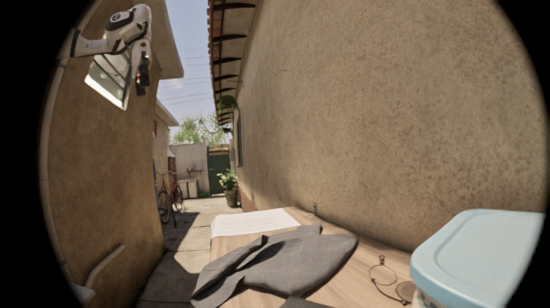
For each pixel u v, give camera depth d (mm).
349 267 208
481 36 72
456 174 150
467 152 134
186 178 5533
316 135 494
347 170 375
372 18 234
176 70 1682
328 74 407
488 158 105
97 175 548
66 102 233
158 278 900
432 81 168
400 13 175
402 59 206
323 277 181
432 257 62
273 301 151
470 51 97
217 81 3139
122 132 873
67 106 247
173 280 941
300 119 587
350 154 362
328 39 381
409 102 213
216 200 4912
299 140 606
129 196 935
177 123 3934
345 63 339
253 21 1607
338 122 393
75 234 255
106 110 625
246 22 1665
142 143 1256
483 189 111
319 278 178
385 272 174
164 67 1524
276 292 168
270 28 900
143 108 1229
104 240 489
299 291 155
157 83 1500
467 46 98
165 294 735
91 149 495
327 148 445
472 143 126
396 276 157
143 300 573
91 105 454
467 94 122
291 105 653
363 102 309
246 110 1957
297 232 368
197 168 5742
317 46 435
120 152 850
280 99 772
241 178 3156
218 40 1778
